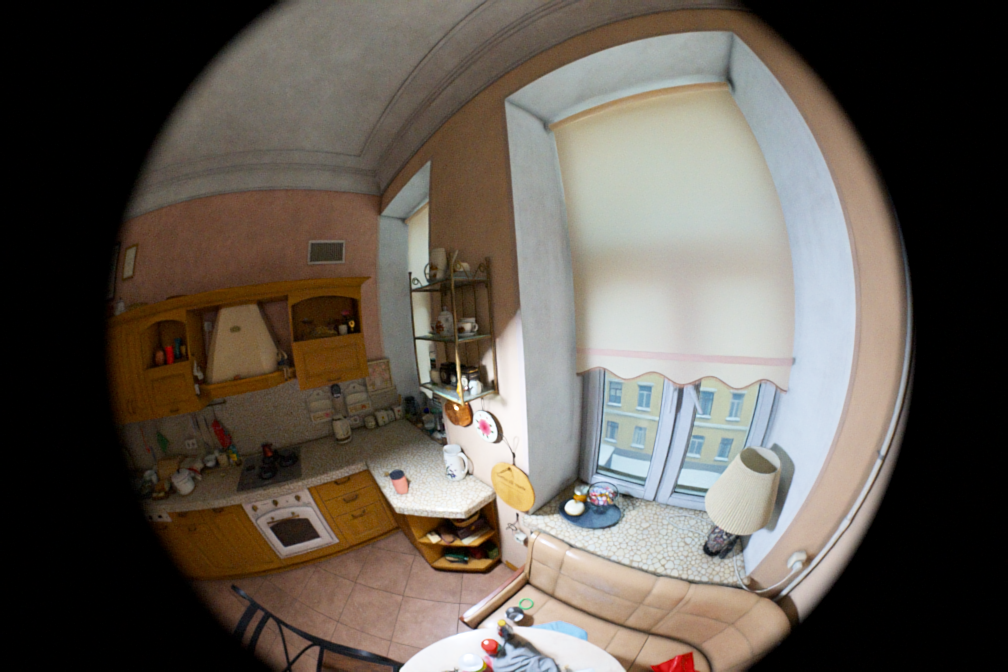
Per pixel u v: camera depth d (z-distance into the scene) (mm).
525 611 599
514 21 384
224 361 712
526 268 861
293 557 678
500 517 1145
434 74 715
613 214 838
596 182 853
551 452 1026
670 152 597
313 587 586
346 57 365
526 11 314
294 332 1293
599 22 287
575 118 796
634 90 564
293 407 1344
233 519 414
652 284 785
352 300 1752
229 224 765
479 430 1071
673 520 709
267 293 990
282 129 607
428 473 1256
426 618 682
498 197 852
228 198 678
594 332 985
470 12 307
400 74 645
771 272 438
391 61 524
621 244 843
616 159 763
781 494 286
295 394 1369
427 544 1093
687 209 626
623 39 297
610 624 433
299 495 893
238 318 836
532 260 879
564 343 1028
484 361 1029
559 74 557
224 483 515
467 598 903
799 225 280
